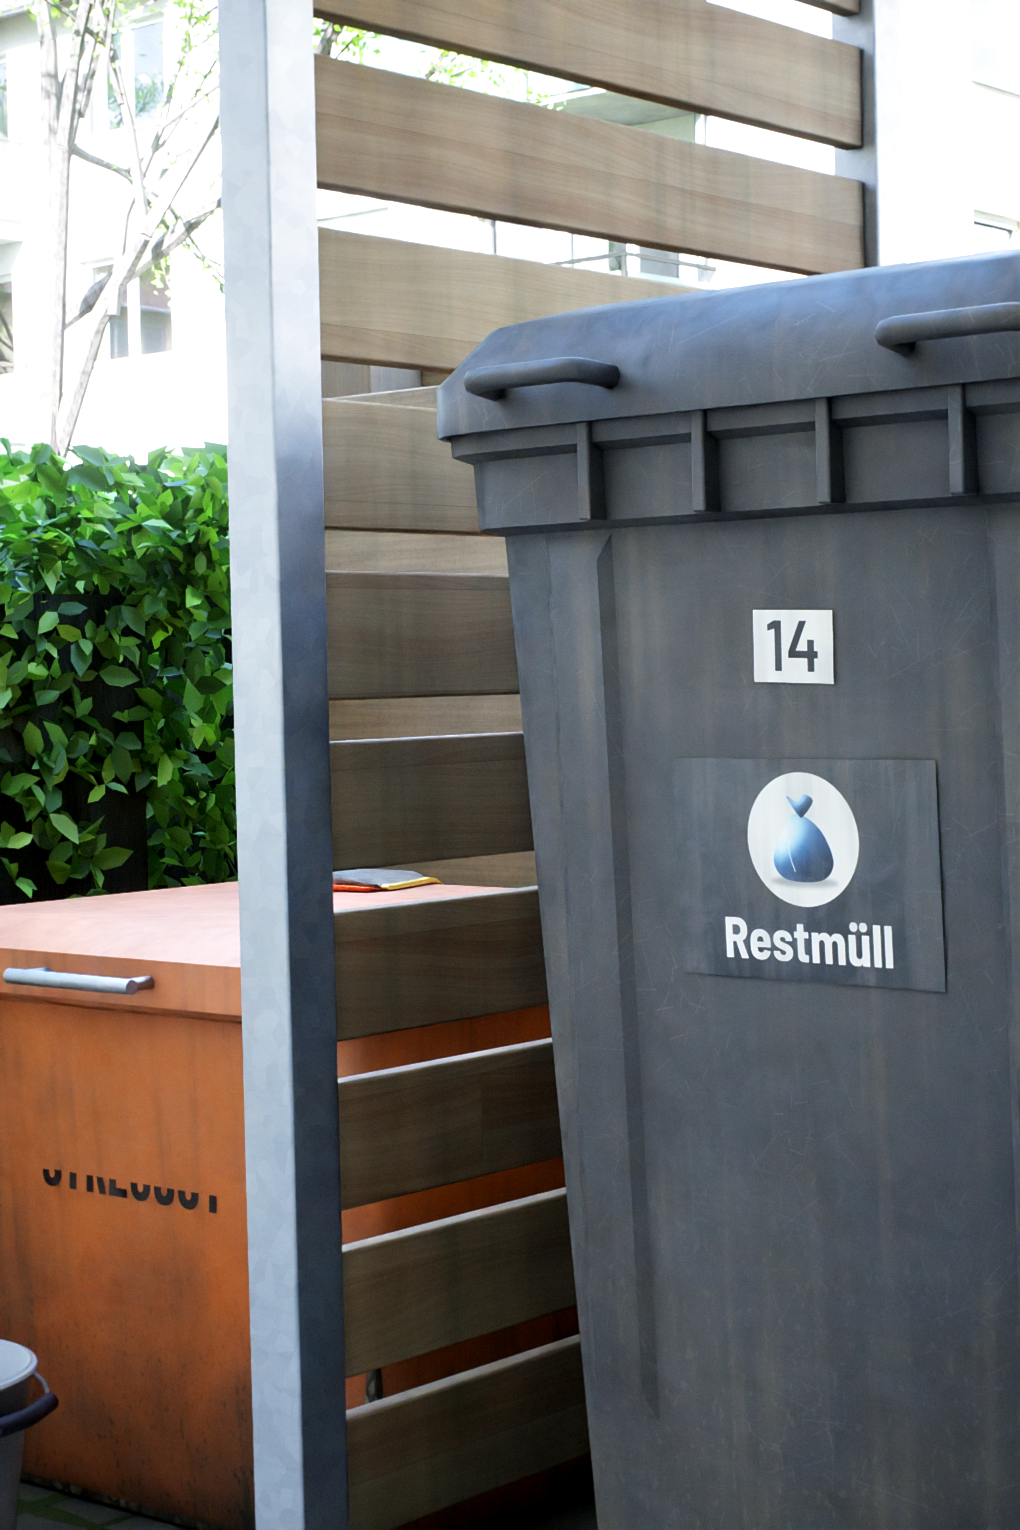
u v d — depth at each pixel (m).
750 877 1.672
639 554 1.708
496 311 2.058
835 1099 1.646
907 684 1.581
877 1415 1.648
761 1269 1.698
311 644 1.882
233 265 1.871
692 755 1.695
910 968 1.598
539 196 2.097
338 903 2.607
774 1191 1.685
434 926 2.008
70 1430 2.505
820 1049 1.650
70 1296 2.487
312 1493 1.889
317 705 1.887
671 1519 1.769
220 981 2.282
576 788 1.755
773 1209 1.687
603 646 1.729
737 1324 1.715
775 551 1.636
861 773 1.608
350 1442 1.940
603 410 1.677
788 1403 1.694
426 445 1.996
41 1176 2.500
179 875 3.611
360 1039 2.228
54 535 2.811
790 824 1.647
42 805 2.870
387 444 1.963
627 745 1.730
